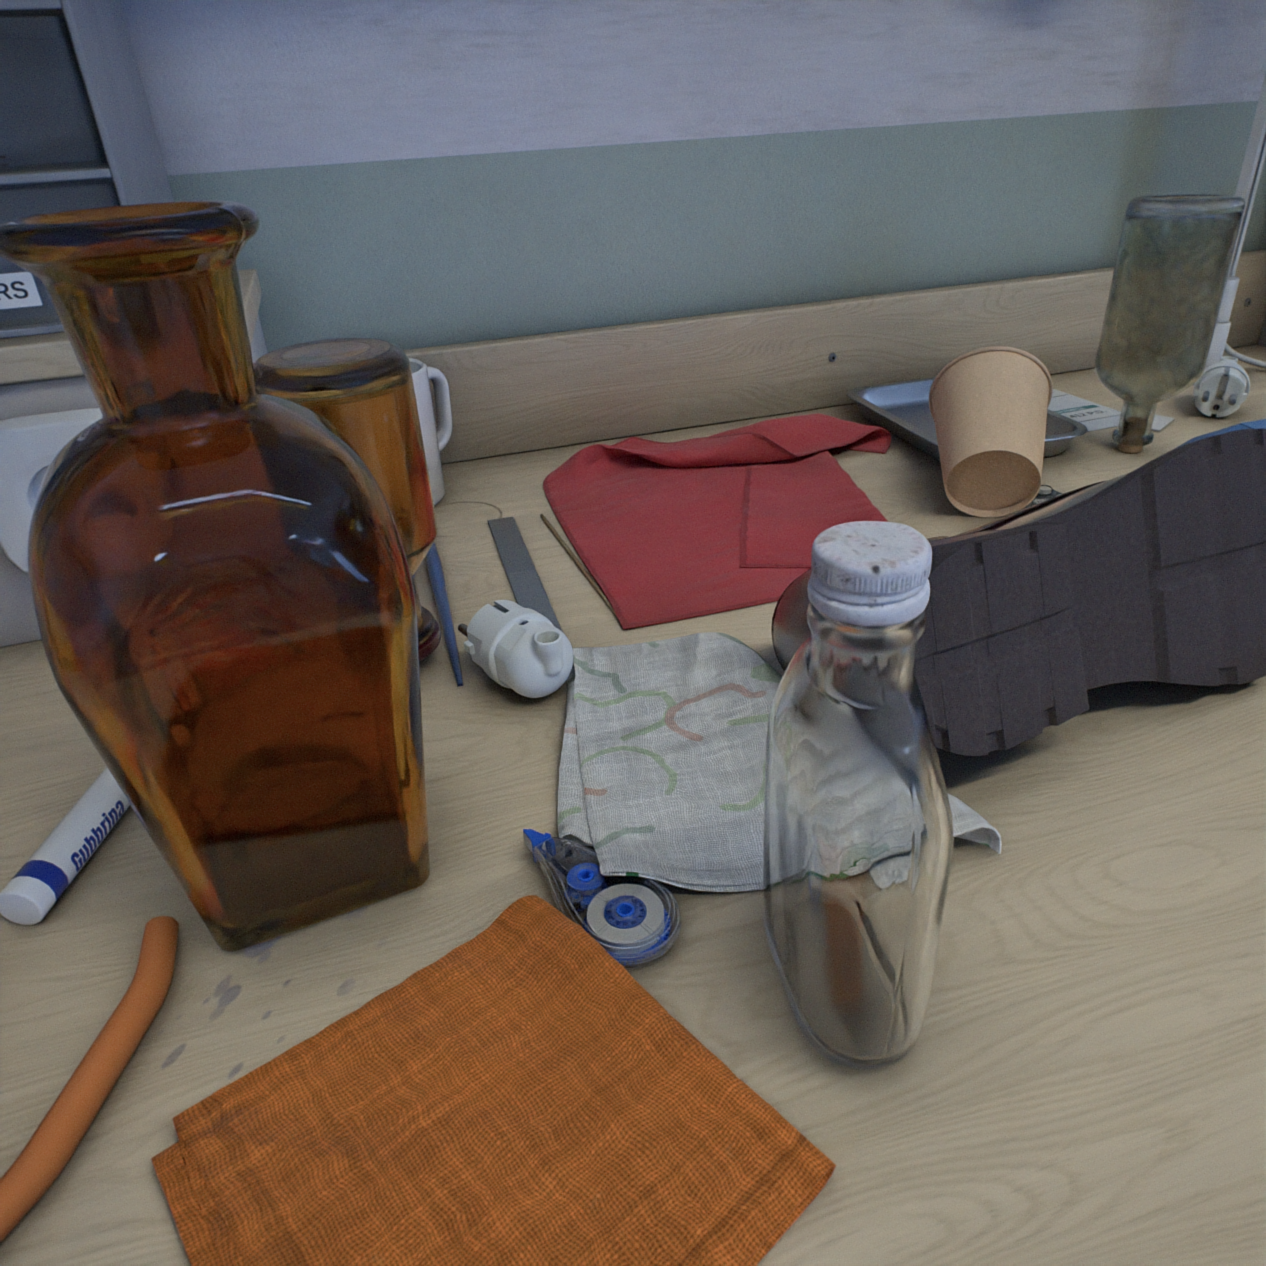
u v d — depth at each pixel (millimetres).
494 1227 234
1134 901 322
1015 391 592
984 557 345
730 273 771
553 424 764
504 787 392
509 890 341
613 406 772
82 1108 263
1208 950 302
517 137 677
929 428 769
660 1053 273
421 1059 277
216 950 323
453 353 714
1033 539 357
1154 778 377
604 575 559
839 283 804
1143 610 397
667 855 344
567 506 658
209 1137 258
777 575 549
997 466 584
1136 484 389
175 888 350
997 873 336
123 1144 263
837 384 826
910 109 754
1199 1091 261
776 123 727
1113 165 831
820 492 648
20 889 331
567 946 302
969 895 328
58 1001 307
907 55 734
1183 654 402
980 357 613
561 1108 261
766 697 413
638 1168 245
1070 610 370
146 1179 254
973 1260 226
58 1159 252
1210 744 394
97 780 383
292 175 646
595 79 675
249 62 609
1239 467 404
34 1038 295
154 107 605
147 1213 246
